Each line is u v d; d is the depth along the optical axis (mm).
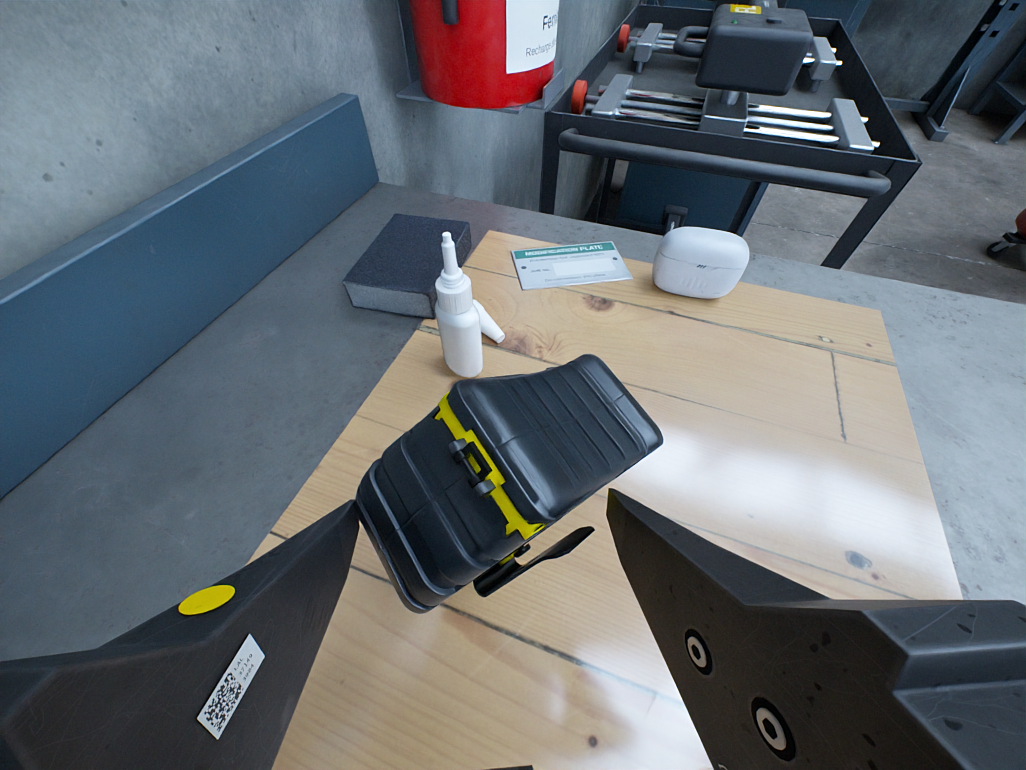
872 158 583
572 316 310
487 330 288
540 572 198
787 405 260
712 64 598
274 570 82
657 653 177
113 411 256
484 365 279
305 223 362
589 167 1839
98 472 230
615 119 714
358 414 254
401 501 97
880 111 718
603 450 112
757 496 222
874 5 2842
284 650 83
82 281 226
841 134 632
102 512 216
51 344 221
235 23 292
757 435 246
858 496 222
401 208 408
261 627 75
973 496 224
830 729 55
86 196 241
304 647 90
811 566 200
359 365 280
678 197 1695
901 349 292
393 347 291
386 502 101
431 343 292
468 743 159
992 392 268
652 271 319
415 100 512
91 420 249
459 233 333
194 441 243
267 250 333
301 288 331
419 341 293
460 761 156
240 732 71
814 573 198
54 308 218
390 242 326
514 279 337
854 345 292
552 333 299
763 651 66
